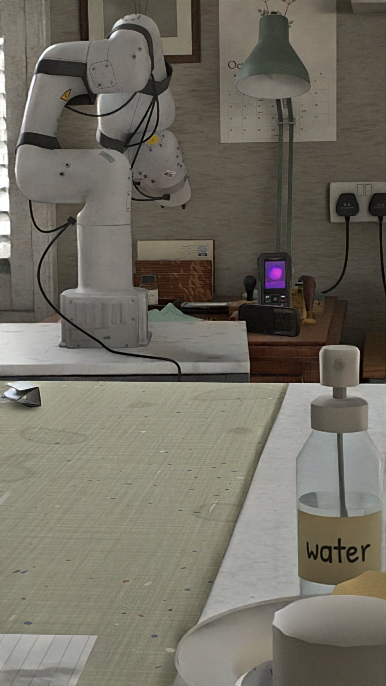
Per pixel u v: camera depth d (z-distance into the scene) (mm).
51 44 3089
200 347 2022
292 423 1048
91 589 665
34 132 2086
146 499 830
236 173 3077
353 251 3068
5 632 608
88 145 3110
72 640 597
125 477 885
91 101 2186
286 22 2629
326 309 2806
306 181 3059
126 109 2273
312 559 608
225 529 764
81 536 754
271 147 3059
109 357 1942
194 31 3022
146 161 2334
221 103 3055
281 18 2622
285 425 1041
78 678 554
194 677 516
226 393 1171
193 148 3081
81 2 3043
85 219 2050
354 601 314
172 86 3067
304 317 2635
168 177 2364
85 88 2154
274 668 304
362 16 2993
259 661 554
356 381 606
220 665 534
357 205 2994
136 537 751
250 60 2592
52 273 3115
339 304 2954
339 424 601
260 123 3050
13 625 617
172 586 668
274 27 2615
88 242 2051
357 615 305
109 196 2035
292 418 1066
